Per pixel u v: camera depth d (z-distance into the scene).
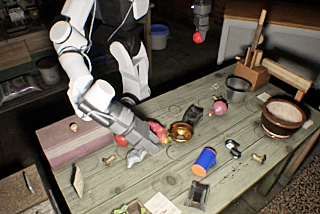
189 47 3.373
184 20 3.983
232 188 0.862
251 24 1.837
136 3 1.010
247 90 1.219
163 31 3.129
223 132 1.076
